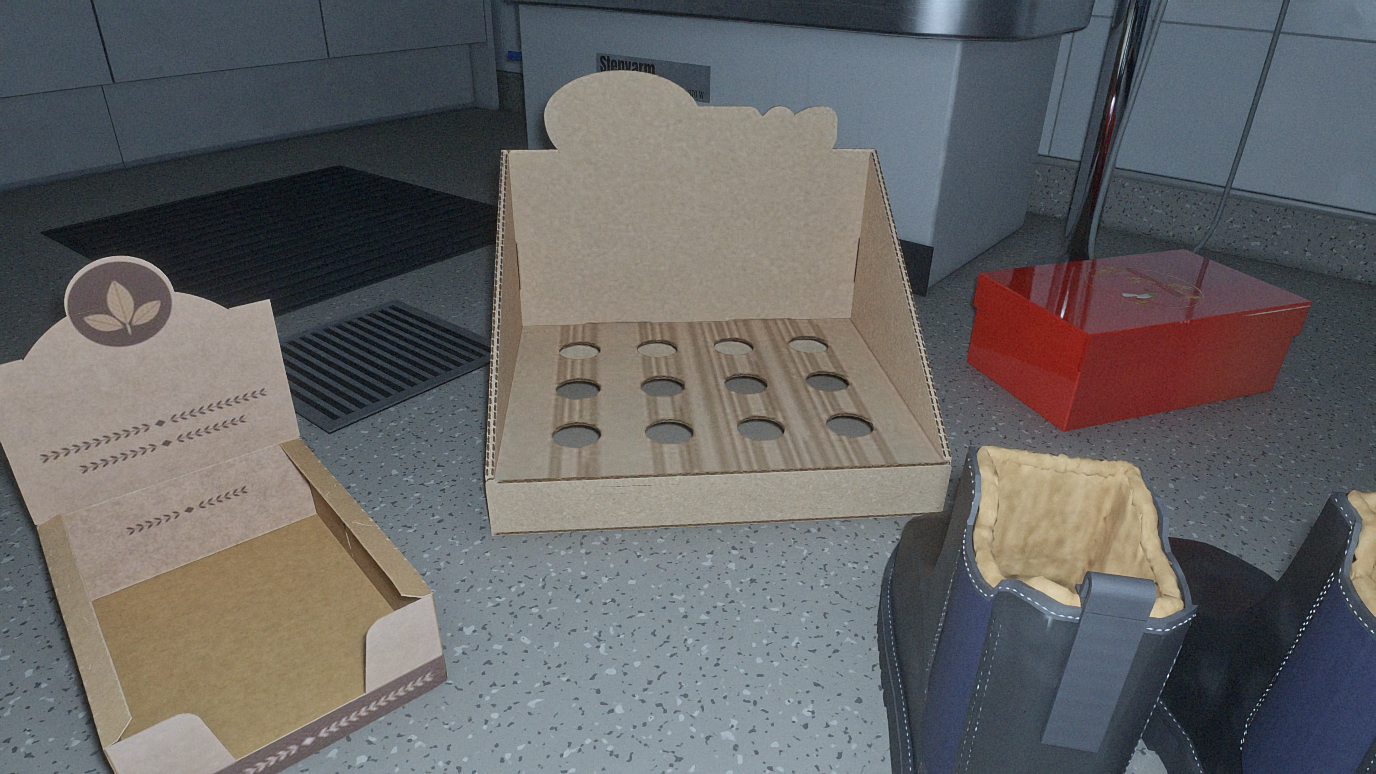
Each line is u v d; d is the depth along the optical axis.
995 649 0.271
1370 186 1.012
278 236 1.112
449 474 0.631
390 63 1.773
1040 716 0.265
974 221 1.032
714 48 1.020
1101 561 0.321
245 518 0.548
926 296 0.965
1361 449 0.684
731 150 0.703
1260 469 0.655
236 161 1.488
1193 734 0.392
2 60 1.204
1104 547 0.320
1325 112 1.013
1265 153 1.070
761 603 0.515
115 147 1.417
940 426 0.589
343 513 0.479
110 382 0.458
